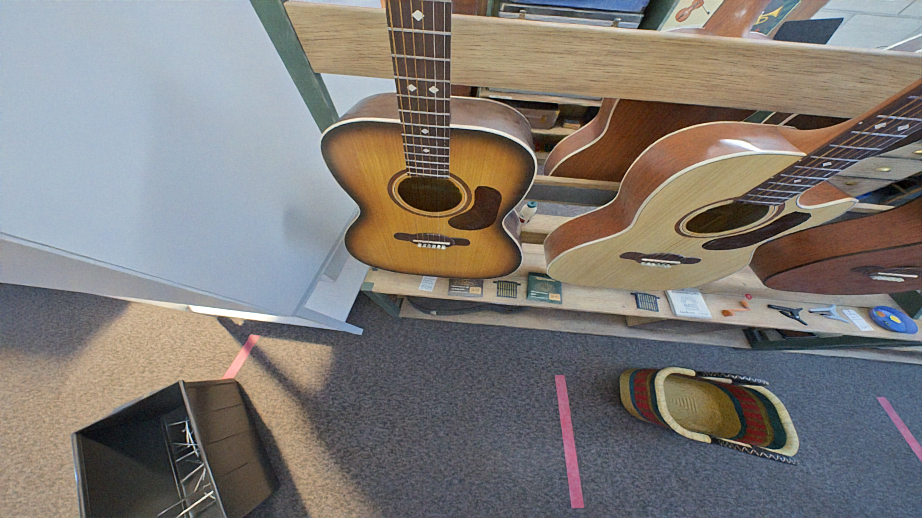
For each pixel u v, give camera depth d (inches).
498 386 48.67
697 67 13.50
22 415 42.67
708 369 52.37
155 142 13.42
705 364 52.94
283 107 21.13
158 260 14.58
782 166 12.31
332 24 13.11
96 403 44.12
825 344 41.79
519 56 13.74
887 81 13.35
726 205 19.70
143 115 12.76
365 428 43.85
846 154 11.28
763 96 14.56
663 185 14.01
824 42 52.66
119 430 37.27
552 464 42.21
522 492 40.01
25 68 9.35
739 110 16.70
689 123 17.81
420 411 45.68
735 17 13.79
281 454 41.31
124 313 53.43
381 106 12.93
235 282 19.87
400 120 11.59
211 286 18.01
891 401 50.43
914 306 34.45
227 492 32.08
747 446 35.73
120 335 50.84
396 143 12.93
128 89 12.06
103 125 11.51
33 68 9.51
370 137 12.74
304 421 44.02
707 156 12.66
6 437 40.93
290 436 42.72
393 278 34.41
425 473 40.79
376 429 43.84
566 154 22.14
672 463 43.04
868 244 18.68
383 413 45.24
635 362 52.50
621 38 12.62
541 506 39.18
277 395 46.08
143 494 34.31
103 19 10.91
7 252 11.99
